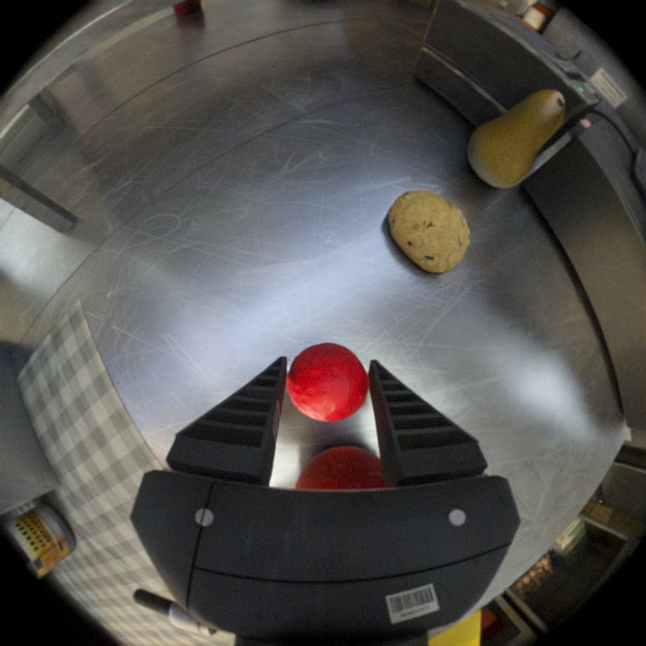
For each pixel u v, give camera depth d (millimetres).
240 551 51
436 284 201
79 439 161
